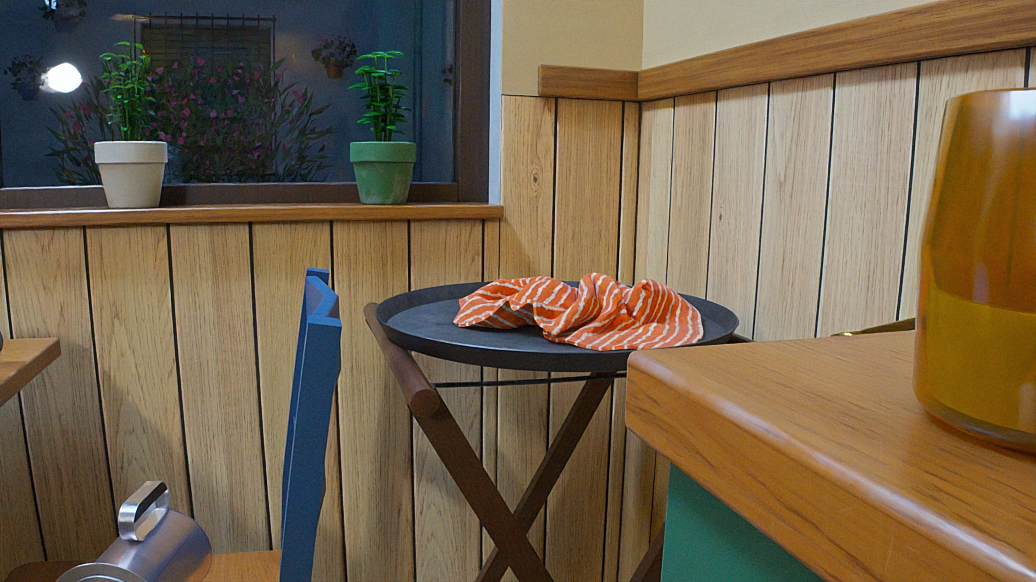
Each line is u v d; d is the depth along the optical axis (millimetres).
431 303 1063
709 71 998
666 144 1163
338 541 1222
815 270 836
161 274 1061
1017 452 158
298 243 1115
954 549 123
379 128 1120
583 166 1231
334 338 602
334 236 1130
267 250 1102
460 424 1250
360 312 1163
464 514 1283
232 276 1094
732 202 994
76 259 1020
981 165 155
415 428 1227
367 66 1088
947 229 164
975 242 155
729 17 973
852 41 731
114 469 1089
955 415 165
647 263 1245
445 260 1189
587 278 902
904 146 696
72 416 1056
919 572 131
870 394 203
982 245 154
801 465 165
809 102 829
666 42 1144
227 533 1162
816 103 818
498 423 1272
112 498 1097
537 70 1176
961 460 154
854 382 215
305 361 599
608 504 1370
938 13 621
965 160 159
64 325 1030
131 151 983
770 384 213
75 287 1026
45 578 868
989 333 154
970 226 157
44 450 1051
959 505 132
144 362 1076
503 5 1140
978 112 156
